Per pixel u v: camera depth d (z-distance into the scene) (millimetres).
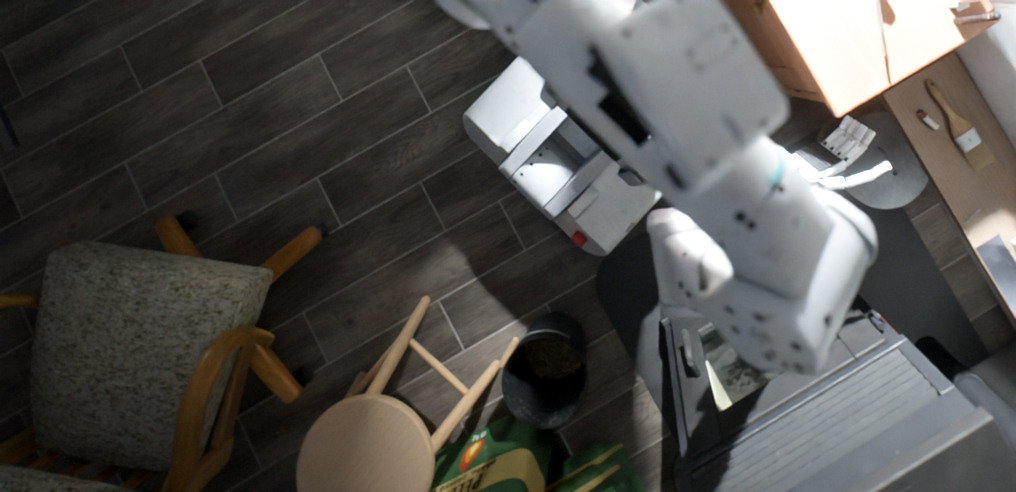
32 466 1350
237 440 1794
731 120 395
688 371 1374
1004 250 1244
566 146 1665
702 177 376
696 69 399
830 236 537
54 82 1897
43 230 1853
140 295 1374
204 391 1207
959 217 1252
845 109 1048
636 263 1841
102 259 1413
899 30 1062
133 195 1863
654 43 393
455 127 1883
